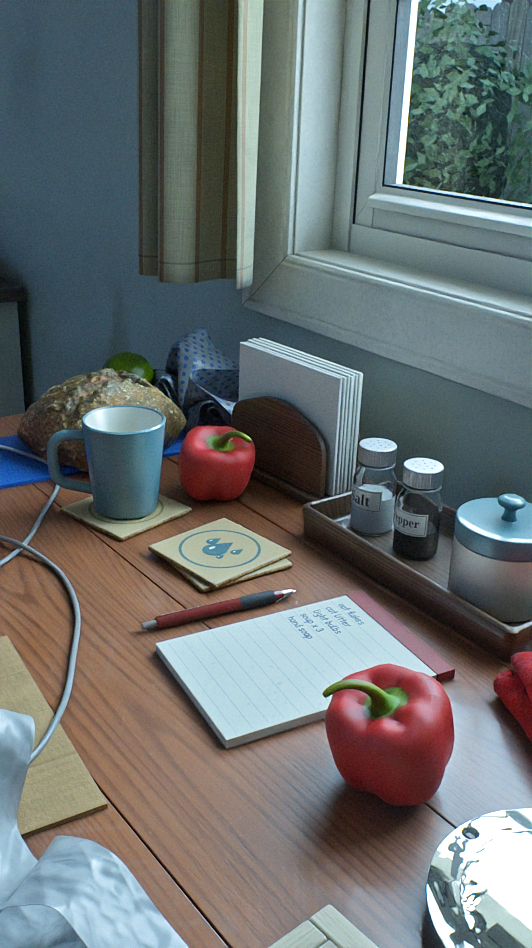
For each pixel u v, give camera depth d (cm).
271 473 102.9
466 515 78.3
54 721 63.7
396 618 78.8
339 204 120.9
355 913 51.0
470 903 49.8
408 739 55.0
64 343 182.2
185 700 67.6
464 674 71.8
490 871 51.8
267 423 101.3
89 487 93.8
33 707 65.7
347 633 75.0
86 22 149.7
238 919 50.4
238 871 53.4
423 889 52.7
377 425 114.9
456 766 62.2
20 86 173.6
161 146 109.5
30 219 182.5
